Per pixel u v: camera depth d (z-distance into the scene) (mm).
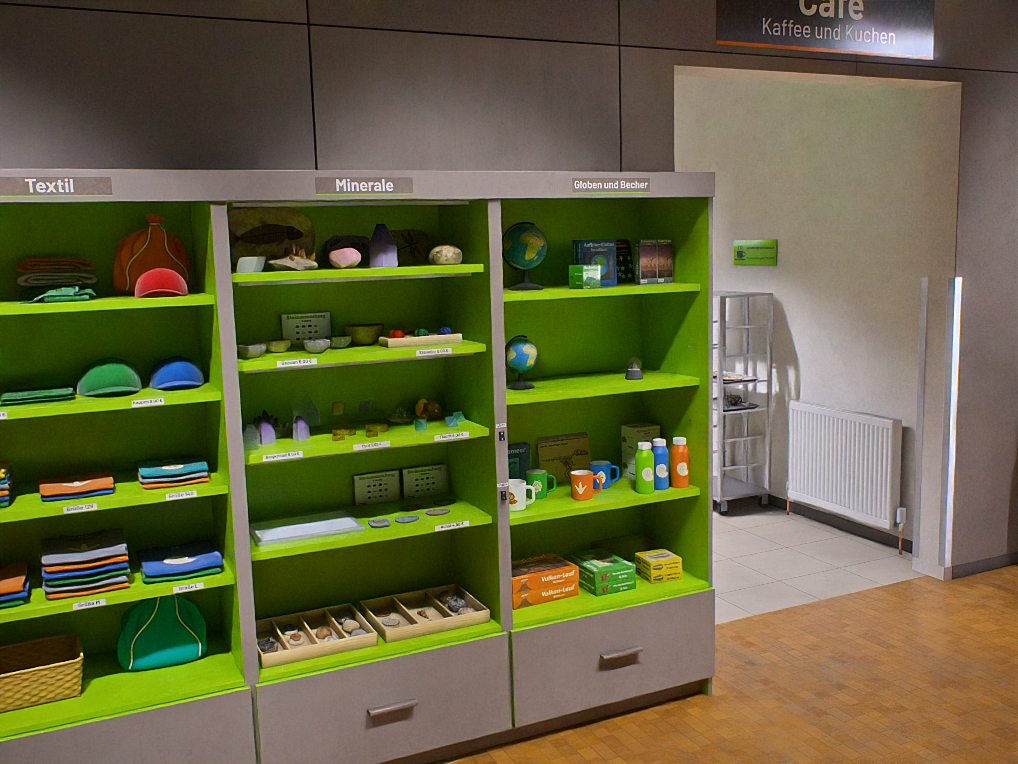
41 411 2637
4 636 3019
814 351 5793
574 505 3431
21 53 2866
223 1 3086
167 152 3068
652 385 3473
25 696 2762
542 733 3441
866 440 5343
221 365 2779
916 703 3580
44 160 2924
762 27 3968
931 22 4352
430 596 3455
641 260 3543
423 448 3541
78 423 3037
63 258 2841
